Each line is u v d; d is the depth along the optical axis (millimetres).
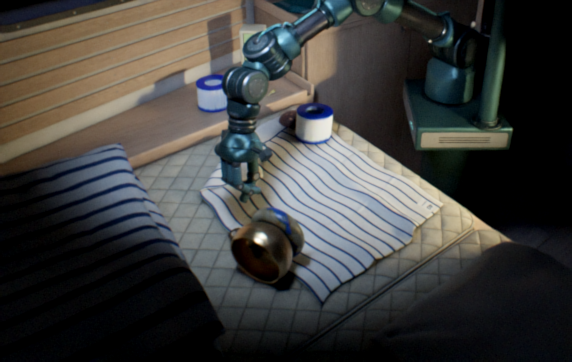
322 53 1934
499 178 2707
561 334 885
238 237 1083
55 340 776
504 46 1489
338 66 2011
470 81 1686
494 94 1547
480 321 927
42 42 1438
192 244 1210
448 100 1684
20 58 1410
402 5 1398
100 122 1643
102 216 1018
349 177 1440
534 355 860
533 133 3116
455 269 1196
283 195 1370
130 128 1625
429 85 1707
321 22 1262
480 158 2466
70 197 1060
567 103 3476
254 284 1124
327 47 1941
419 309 993
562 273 1036
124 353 788
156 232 989
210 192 1362
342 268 1168
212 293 1095
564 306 939
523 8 3201
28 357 756
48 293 847
